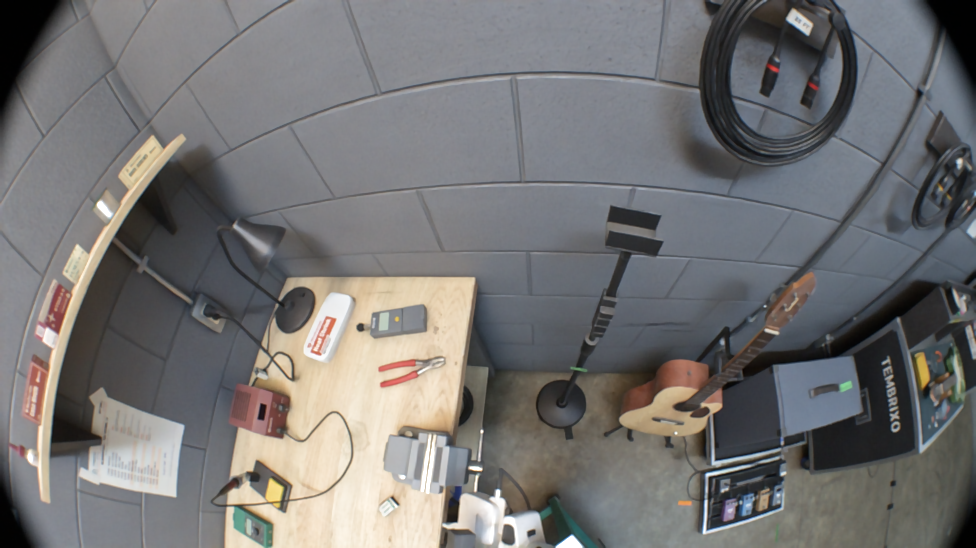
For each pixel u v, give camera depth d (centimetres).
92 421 18.7
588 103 36.2
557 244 65.4
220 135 39.8
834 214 37.3
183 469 42.1
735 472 107.1
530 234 63.6
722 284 69.3
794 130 27.8
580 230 60.5
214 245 60.3
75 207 15.8
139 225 35.2
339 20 25.7
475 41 29.9
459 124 41.9
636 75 30.7
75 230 16.9
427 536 49.8
